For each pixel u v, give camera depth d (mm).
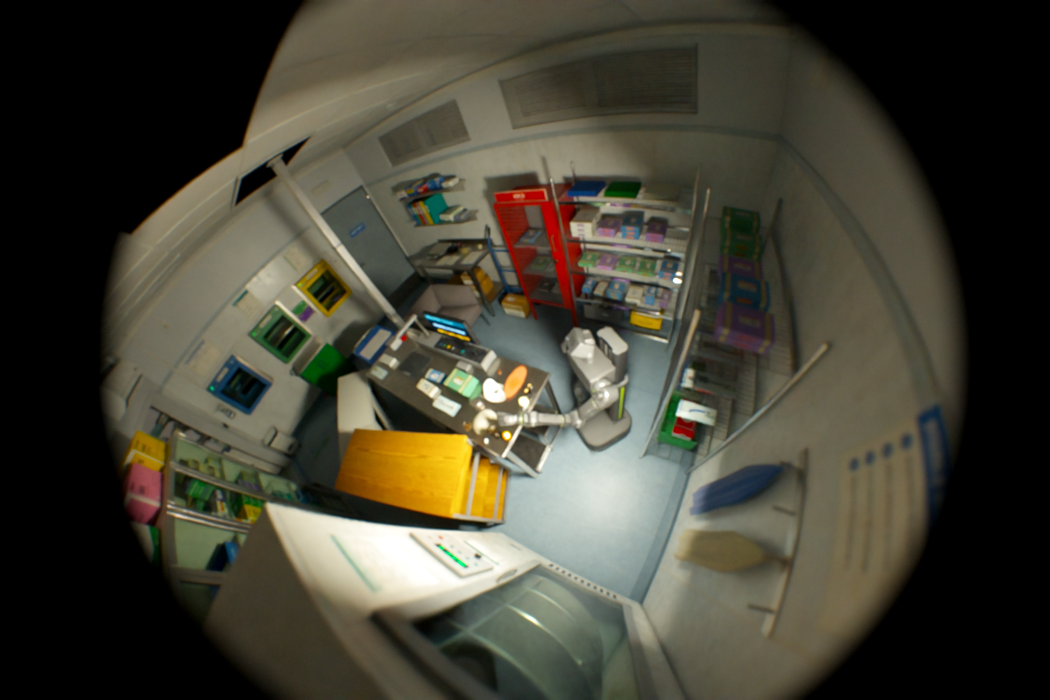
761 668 277
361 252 3581
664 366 2586
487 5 457
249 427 2616
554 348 3072
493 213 2779
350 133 1994
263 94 352
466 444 1648
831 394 492
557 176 2086
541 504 2109
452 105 1834
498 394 1793
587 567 1723
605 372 1394
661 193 1527
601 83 1301
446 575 756
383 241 3845
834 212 529
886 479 239
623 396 1794
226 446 2259
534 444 2249
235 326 2275
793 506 494
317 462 2907
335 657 247
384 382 2155
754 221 1046
